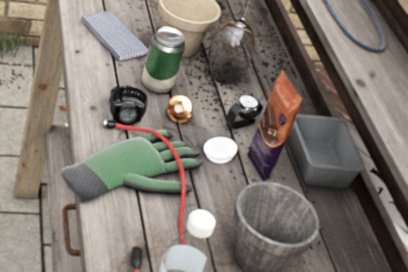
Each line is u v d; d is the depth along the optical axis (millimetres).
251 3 1973
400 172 1160
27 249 2362
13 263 2311
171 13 1658
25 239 2390
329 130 1561
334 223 1405
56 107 2907
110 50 1680
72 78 1585
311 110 1663
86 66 1627
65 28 1721
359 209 1447
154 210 1342
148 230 1303
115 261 1237
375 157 1509
